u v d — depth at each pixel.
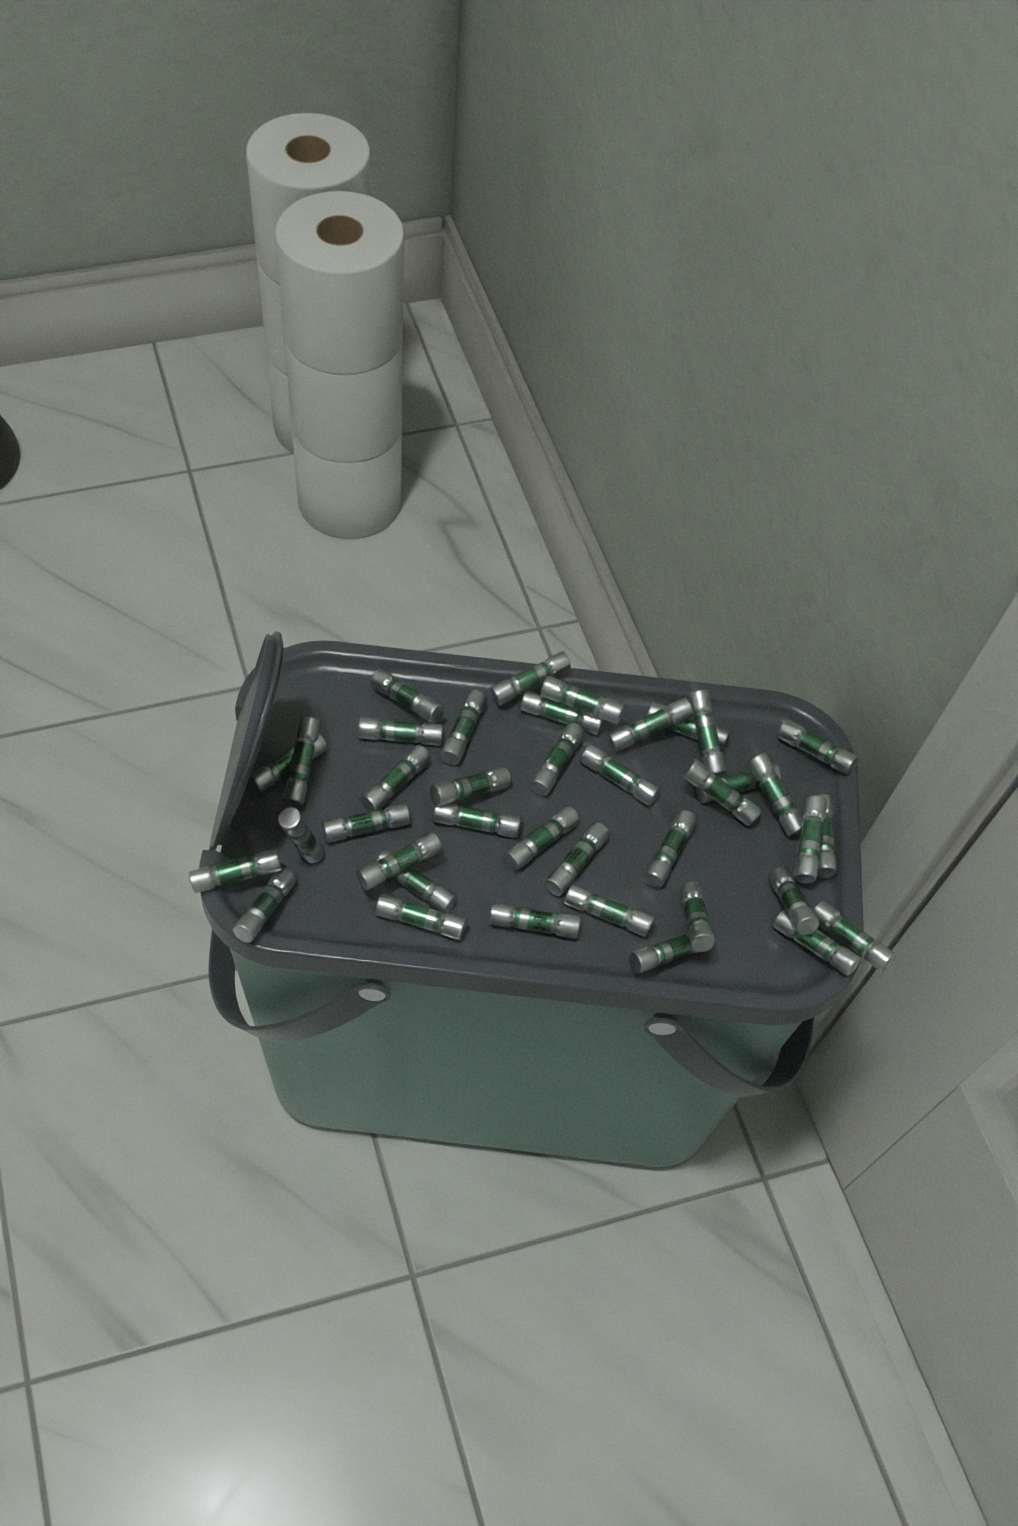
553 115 1.073
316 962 0.720
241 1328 0.968
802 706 0.804
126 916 1.118
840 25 0.675
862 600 0.786
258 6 1.183
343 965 0.719
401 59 1.259
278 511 1.334
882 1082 0.914
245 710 0.762
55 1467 0.920
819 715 0.802
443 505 1.347
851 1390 0.965
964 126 0.603
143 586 1.283
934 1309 0.920
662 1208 1.022
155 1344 0.960
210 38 1.195
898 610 0.751
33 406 1.388
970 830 0.733
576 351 1.148
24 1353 0.955
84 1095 1.044
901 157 0.652
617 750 0.788
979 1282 0.849
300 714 0.798
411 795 0.774
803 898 0.724
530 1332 0.974
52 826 1.156
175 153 1.277
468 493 1.356
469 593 1.295
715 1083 0.790
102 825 1.158
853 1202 1.010
